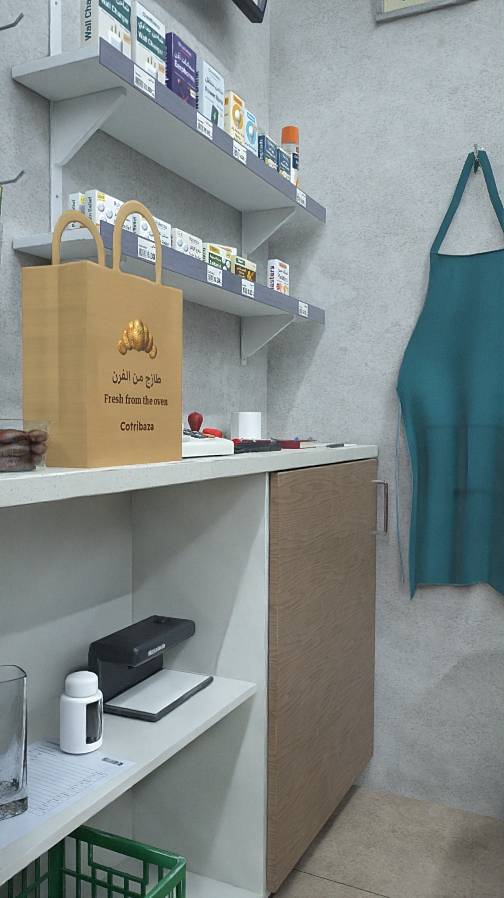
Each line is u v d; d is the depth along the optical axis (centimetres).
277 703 130.9
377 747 189.2
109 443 88.6
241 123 148.6
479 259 171.9
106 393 87.8
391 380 184.1
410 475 182.8
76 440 85.5
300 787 142.0
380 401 185.5
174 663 138.7
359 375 187.7
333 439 191.5
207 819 136.7
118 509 137.9
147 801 142.6
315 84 190.1
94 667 117.1
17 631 114.9
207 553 134.6
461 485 174.4
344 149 187.3
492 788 176.8
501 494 170.3
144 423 95.1
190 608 136.6
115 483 86.1
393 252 182.7
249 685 129.9
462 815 177.7
